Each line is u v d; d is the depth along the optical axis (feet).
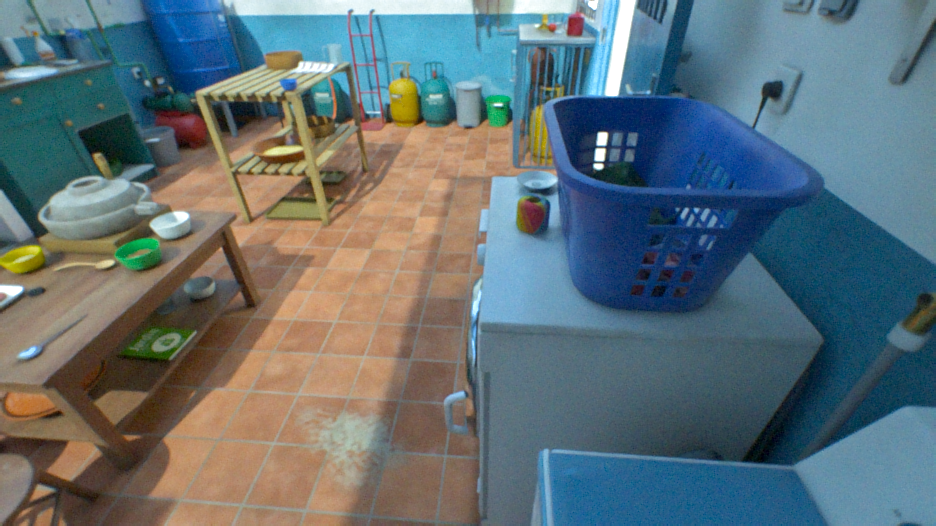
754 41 3.205
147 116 12.347
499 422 2.754
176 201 9.595
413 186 10.123
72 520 3.988
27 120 7.756
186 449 4.572
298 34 13.582
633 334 2.195
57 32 9.555
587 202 1.925
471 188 9.993
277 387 5.244
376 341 5.880
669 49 3.503
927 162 1.861
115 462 4.310
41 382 3.425
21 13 9.068
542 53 12.408
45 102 8.046
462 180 10.382
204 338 5.966
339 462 4.431
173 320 5.625
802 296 2.599
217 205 9.405
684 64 4.463
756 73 3.164
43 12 9.495
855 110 2.255
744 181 2.275
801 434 2.564
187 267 5.132
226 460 4.463
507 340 2.297
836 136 2.377
